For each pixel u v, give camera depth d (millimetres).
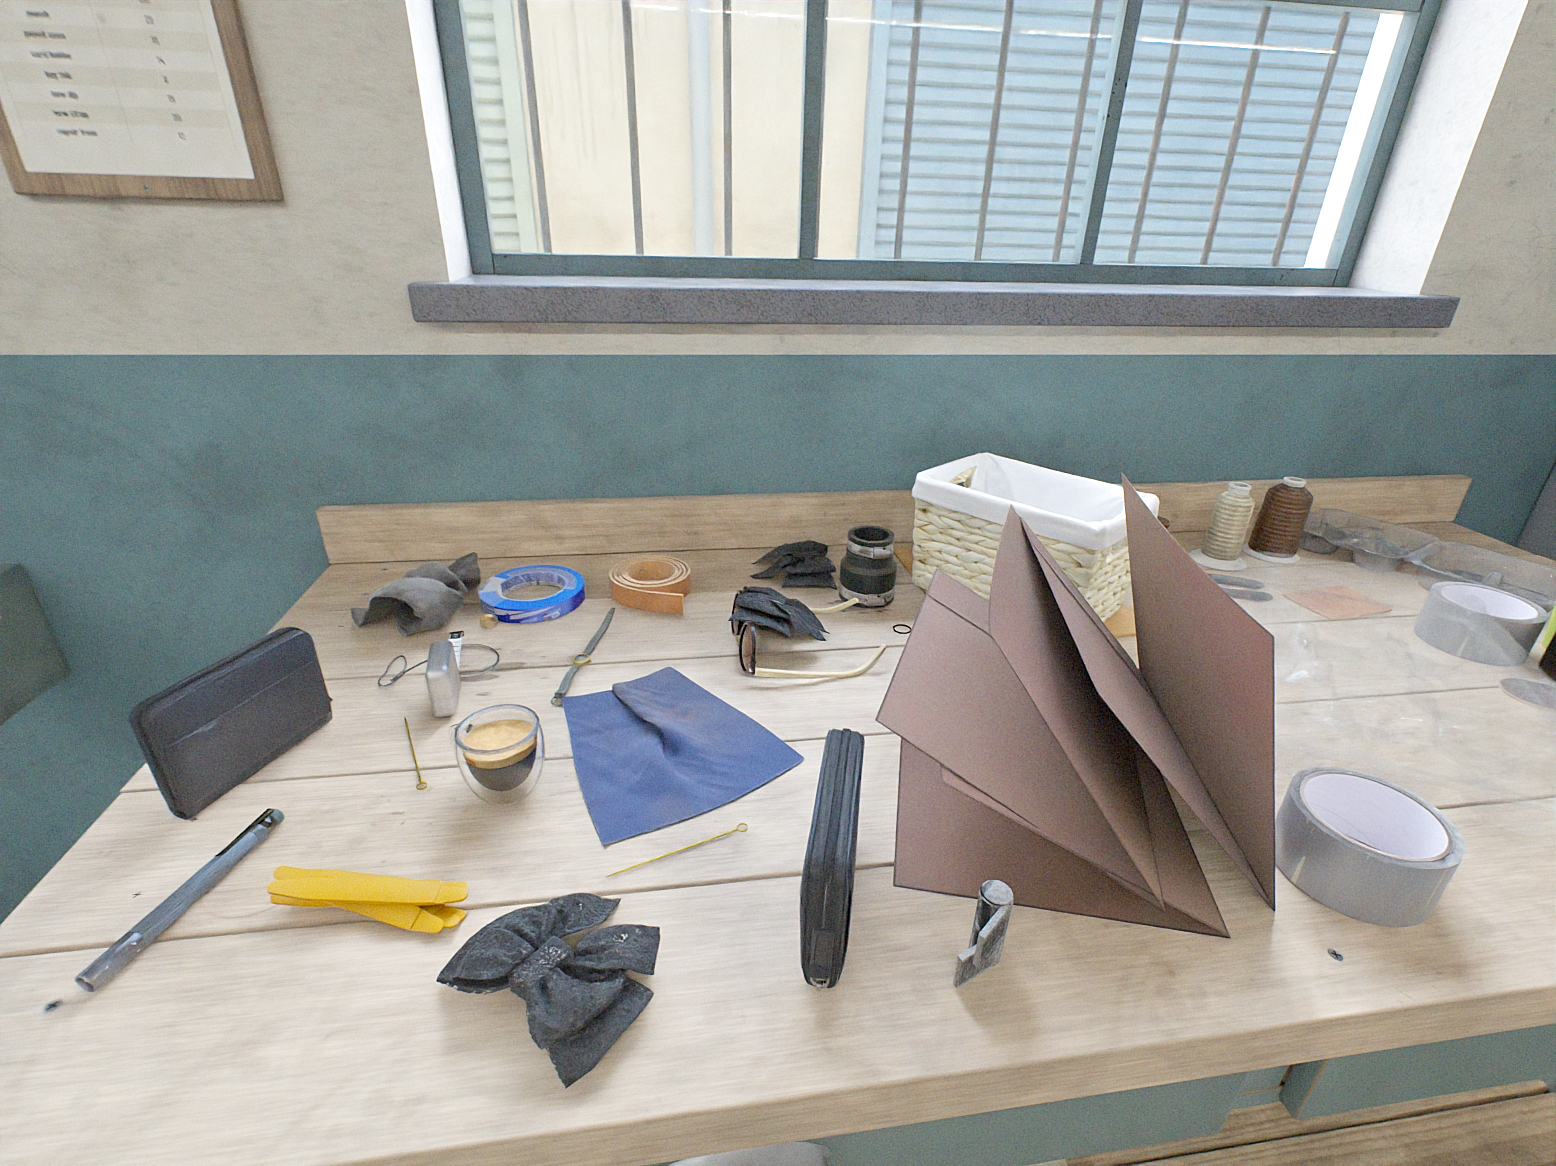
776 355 960
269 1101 388
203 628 1003
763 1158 460
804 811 586
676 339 933
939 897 515
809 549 1001
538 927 460
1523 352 1124
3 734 1026
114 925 479
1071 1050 422
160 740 527
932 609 683
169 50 730
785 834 564
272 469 928
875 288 924
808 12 909
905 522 1065
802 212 1004
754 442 1006
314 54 760
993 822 580
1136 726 506
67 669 993
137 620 985
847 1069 409
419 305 847
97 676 1010
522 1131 378
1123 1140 533
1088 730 544
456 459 957
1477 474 1210
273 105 773
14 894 1139
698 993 447
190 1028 421
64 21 709
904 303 927
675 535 1021
